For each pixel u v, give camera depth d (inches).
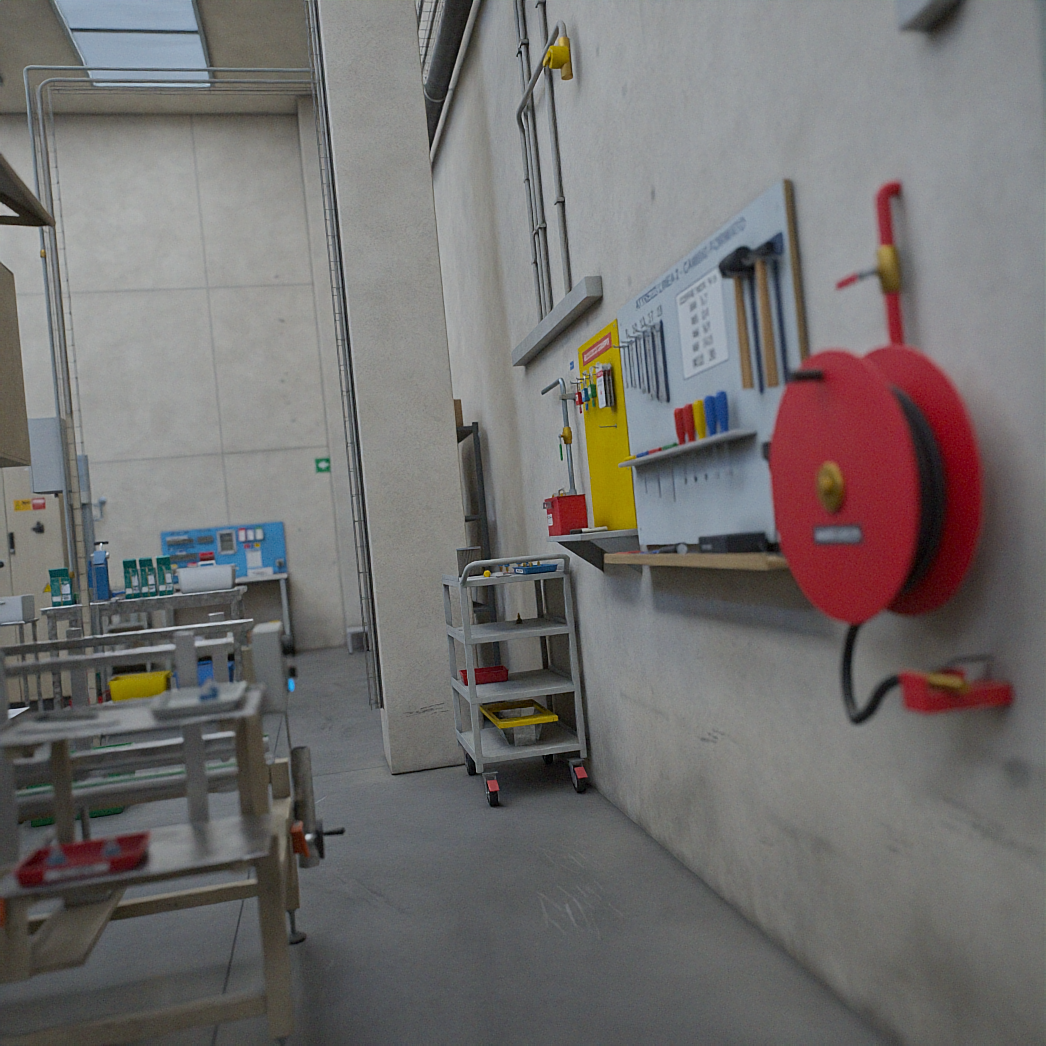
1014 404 58.52
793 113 80.42
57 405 239.57
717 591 104.23
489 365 217.74
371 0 188.55
